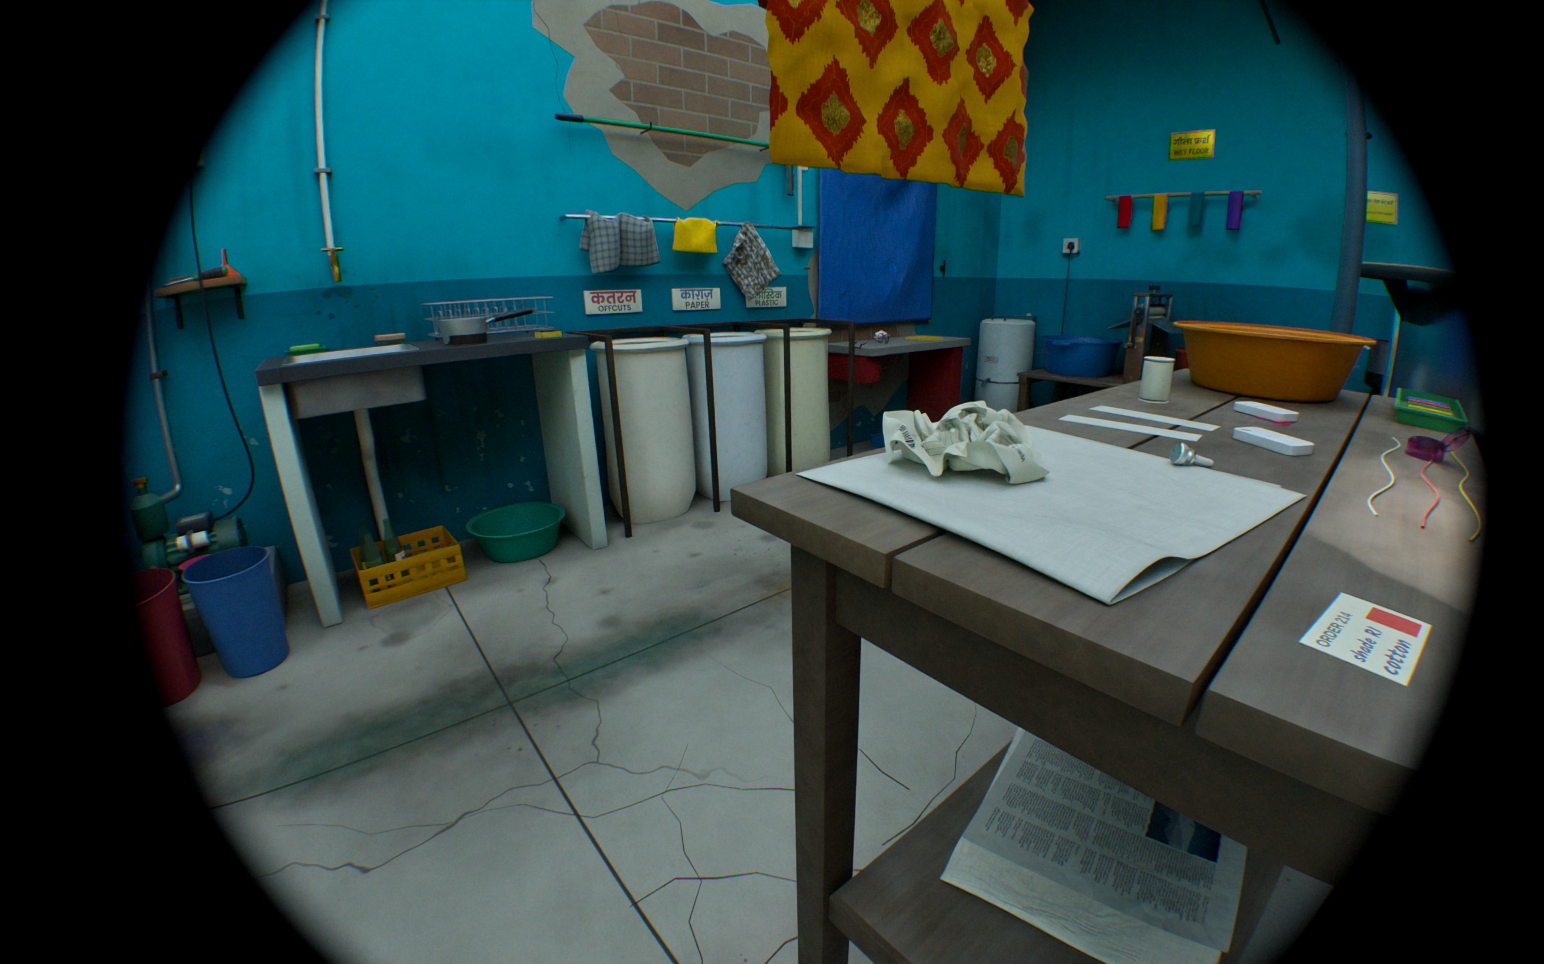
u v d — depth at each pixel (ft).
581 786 3.524
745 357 7.913
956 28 1.773
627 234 7.278
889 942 1.676
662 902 2.798
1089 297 11.777
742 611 5.532
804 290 9.733
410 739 3.830
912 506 1.280
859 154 1.626
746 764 3.730
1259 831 0.830
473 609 5.546
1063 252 11.823
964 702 4.278
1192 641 0.828
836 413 10.878
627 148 7.308
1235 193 9.146
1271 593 0.948
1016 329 11.910
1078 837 1.999
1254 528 1.217
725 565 6.450
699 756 3.794
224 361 5.093
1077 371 10.724
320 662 4.609
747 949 2.570
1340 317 3.464
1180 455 1.615
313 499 5.467
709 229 7.975
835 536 1.237
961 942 1.663
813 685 1.639
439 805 3.307
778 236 9.152
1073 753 1.081
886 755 3.793
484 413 6.956
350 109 5.279
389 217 5.808
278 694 4.158
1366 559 1.049
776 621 5.362
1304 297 8.921
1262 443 1.853
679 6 7.227
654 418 7.221
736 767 3.705
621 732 3.999
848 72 1.528
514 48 6.141
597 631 5.214
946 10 1.706
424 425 6.539
